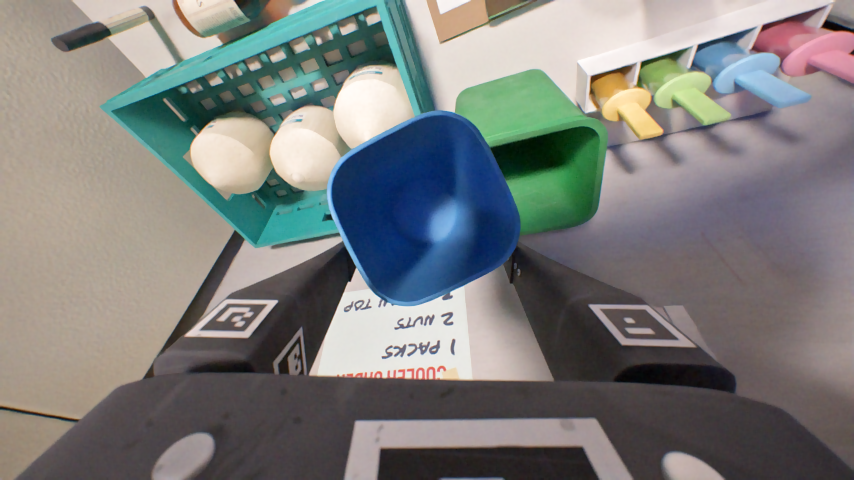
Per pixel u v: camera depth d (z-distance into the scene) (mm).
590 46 419
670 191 439
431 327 419
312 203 636
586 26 402
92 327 428
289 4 405
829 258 328
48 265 399
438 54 439
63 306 405
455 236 193
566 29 406
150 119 450
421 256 183
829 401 263
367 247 134
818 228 350
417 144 139
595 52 424
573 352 70
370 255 133
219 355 58
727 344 306
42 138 415
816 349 286
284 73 472
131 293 475
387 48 431
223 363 59
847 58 310
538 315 93
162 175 548
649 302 352
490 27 410
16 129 396
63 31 458
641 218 425
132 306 473
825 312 301
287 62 453
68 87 450
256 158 479
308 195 649
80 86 462
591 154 345
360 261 118
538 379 337
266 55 449
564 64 437
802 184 387
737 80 343
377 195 175
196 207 599
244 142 467
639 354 56
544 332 88
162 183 545
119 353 450
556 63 437
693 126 493
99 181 462
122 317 460
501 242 123
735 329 312
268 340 65
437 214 211
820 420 258
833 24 557
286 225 612
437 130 127
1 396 352
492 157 112
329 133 459
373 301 479
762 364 289
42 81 426
